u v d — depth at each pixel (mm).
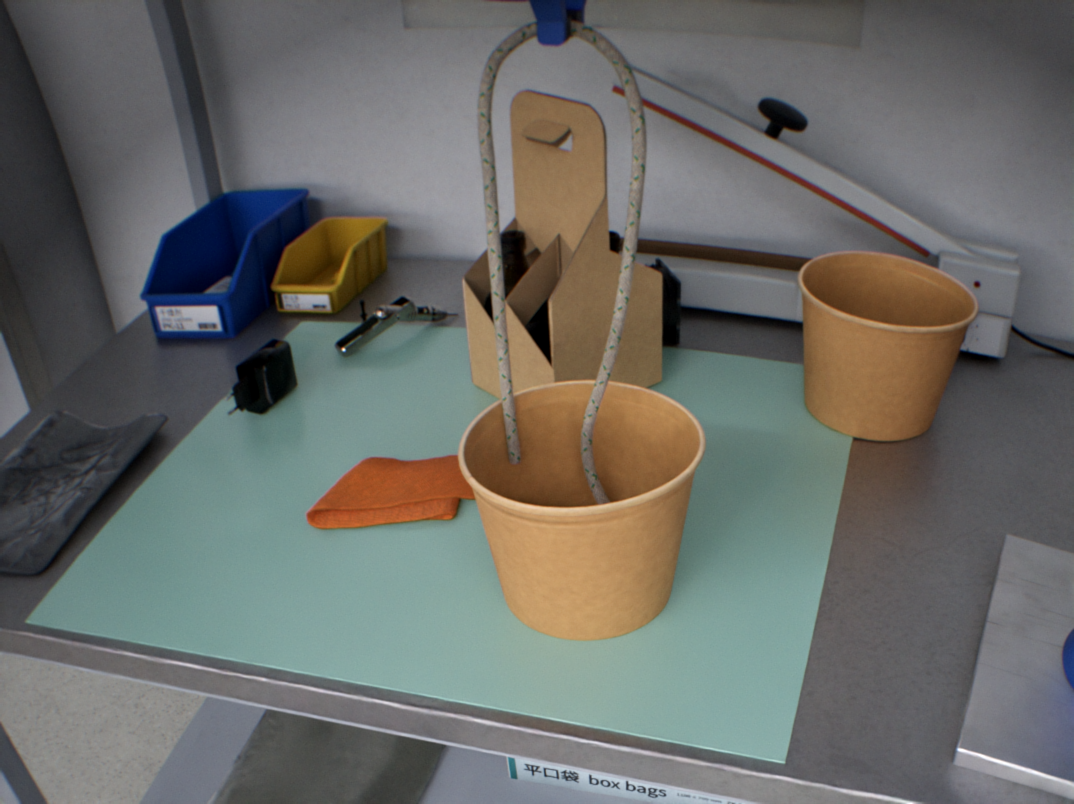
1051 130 1061
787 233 1258
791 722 795
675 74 1124
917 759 775
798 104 1121
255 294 1239
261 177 1332
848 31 1037
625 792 1516
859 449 1037
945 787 758
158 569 917
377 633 856
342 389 1117
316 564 915
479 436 812
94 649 856
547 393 842
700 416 1068
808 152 1166
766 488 986
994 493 996
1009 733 769
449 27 1125
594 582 794
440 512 945
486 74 609
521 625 861
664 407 830
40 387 1477
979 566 921
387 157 1281
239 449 1044
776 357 1160
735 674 826
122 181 1368
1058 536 955
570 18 567
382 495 966
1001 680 804
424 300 1268
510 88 1177
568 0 576
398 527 947
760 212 1244
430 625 861
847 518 961
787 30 1053
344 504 949
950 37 1012
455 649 843
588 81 1153
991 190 1140
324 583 898
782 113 1026
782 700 809
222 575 908
